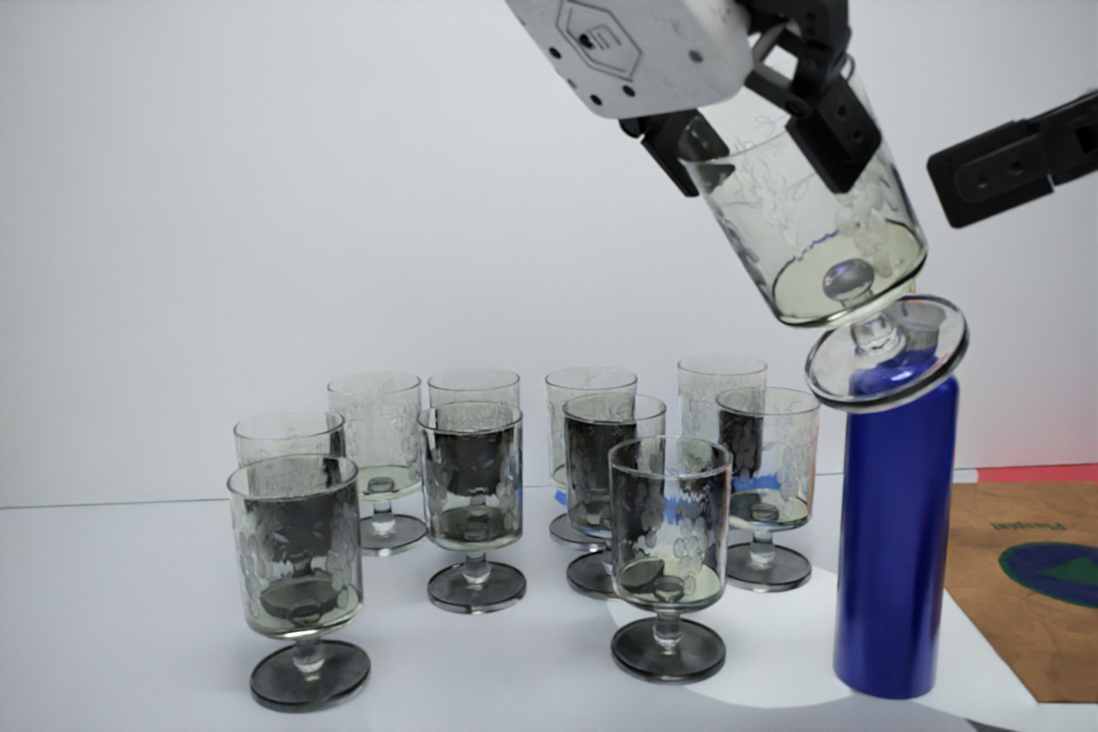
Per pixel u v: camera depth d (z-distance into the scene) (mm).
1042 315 976
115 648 686
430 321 940
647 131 438
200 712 607
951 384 563
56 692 632
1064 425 1006
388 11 870
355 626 710
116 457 953
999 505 909
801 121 354
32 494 957
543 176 913
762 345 966
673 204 927
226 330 930
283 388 947
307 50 874
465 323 942
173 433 951
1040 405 999
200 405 946
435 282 931
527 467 981
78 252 904
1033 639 669
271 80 878
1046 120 359
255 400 948
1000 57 913
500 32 880
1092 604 717
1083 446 1013
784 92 342
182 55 868
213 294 921
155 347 929
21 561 835
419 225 917
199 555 839
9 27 854
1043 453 1012
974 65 913
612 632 694
